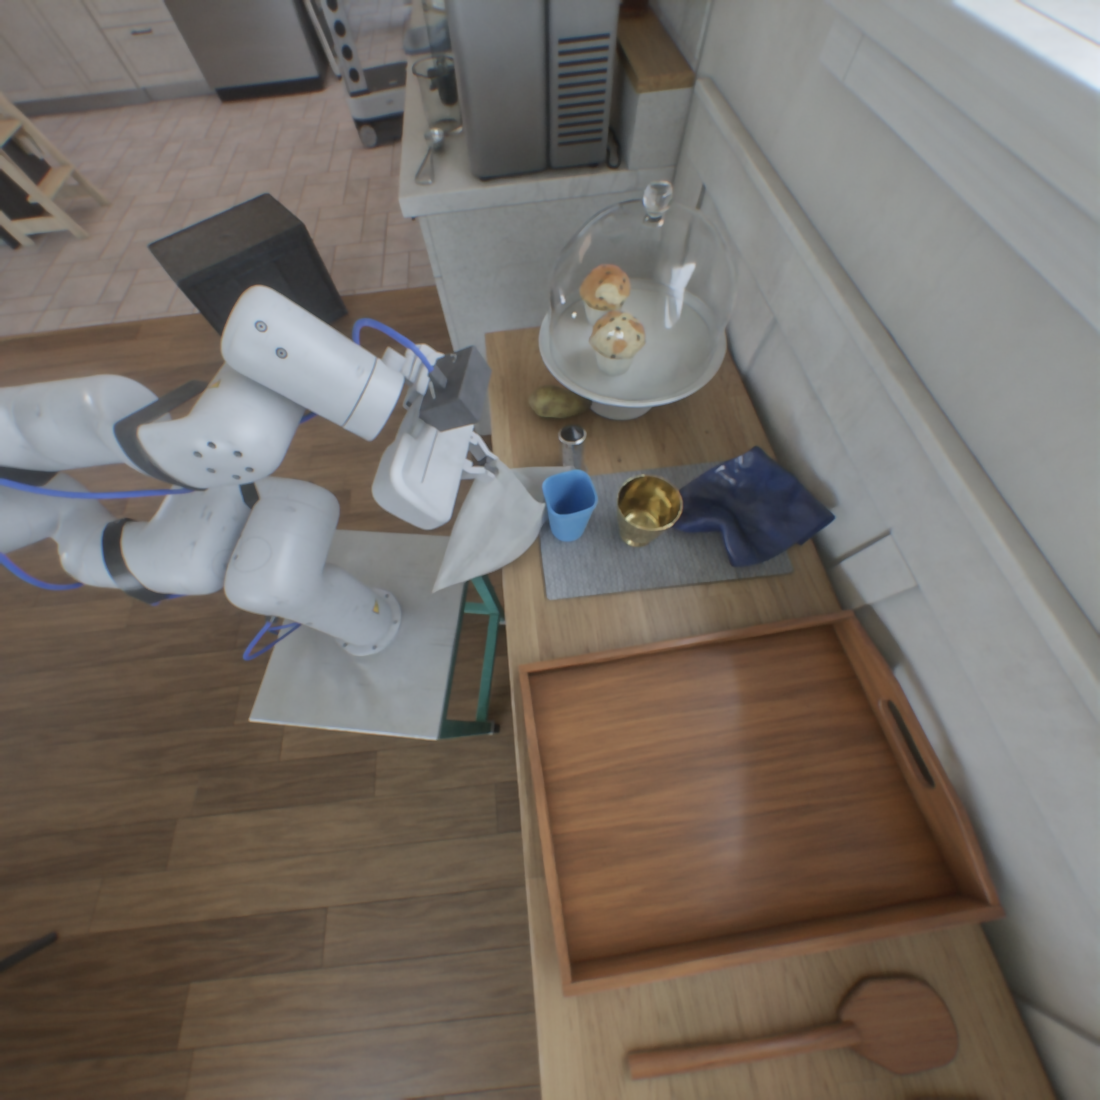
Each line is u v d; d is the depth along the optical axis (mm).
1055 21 287
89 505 492
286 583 456
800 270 546
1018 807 367
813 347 538
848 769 449
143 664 1416
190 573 457
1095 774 304
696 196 804
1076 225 277
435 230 959
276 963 1062
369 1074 968
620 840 433
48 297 2362
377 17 4079
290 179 2794
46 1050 1015
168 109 3398
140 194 2819
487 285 1089
